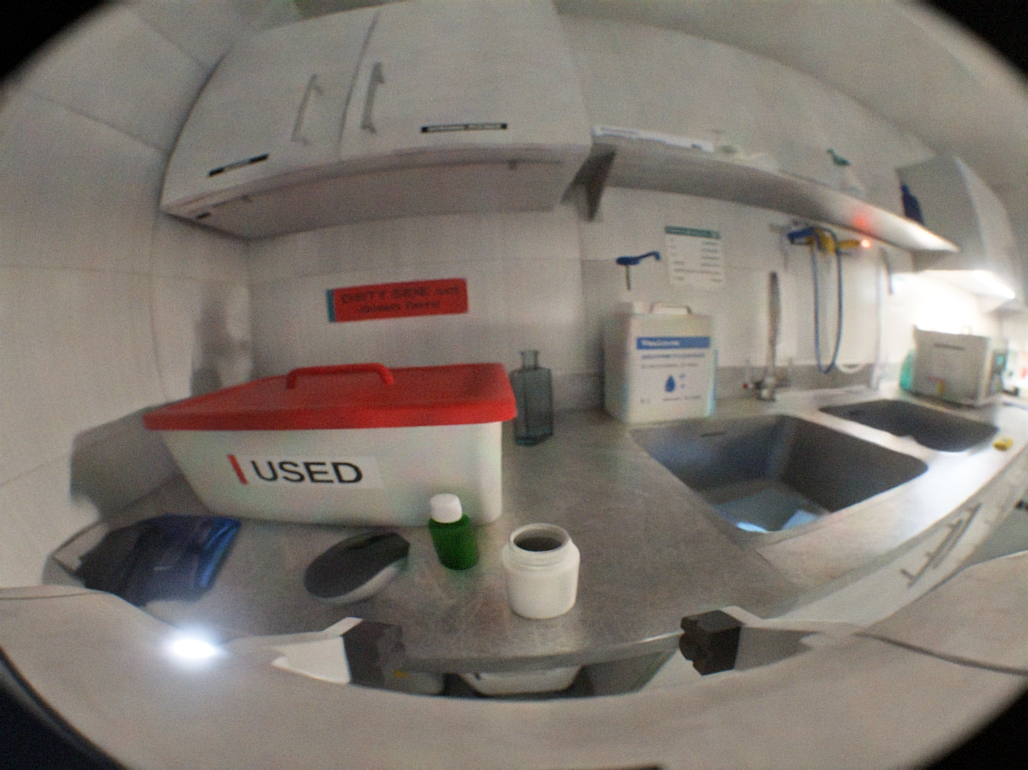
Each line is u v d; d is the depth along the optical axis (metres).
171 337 0.429
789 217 0.688
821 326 0.778
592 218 0.660
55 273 0.177
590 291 0.716
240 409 0.272
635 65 0.530
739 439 0.639
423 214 0.636
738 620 0.054
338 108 0.303
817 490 0.522
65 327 0.213
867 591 0.273
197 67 0.182
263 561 0.233
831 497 0.482
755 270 0.725
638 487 0.386
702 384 0.625
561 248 0.687
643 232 0.686
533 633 0.172
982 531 0.400
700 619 0.060
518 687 0.508
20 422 0.142
